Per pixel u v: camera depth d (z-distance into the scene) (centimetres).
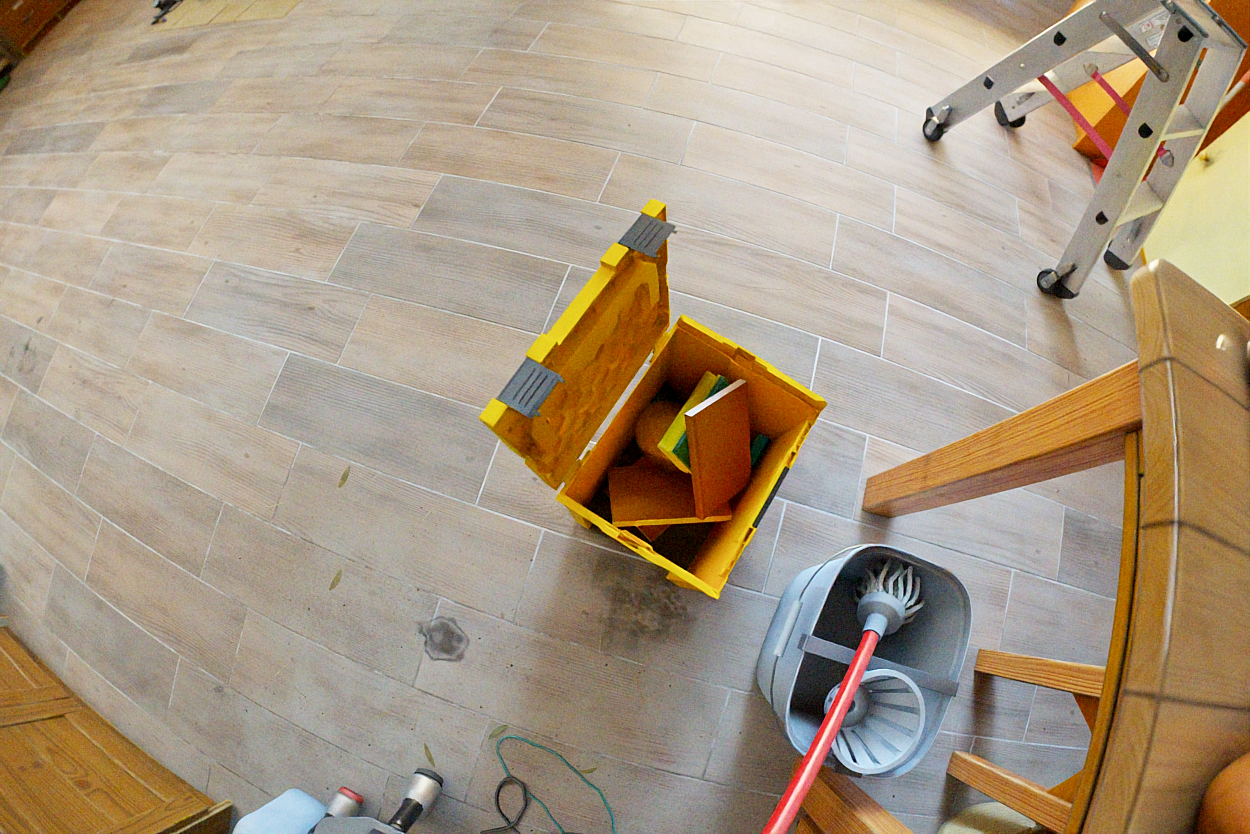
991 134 131.0
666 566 67.2
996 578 96.8
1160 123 64.8
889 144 125.8
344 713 87.4
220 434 100.4
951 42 144.7
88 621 87.6
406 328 107.3
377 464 99.8
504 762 86.6
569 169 118.9
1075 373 110.0
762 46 135.3
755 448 91.6
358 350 105.8
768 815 84.9
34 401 101.1
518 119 123.5
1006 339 111.2
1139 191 93.1
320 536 95.8
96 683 83.9
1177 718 19.7
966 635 68.3
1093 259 98.0
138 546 93.1
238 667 88.2
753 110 126.5
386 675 89.8
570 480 72.3
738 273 112.3
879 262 114.7
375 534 96.4
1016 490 101.7
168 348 105.6
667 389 97.4
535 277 110.8
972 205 121.8
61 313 108.5
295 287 109.8
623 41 133.6
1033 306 114.2
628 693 90.6
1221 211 84.0
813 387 106.0
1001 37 150.3
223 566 93.3
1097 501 101.5
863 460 102.5
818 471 101.7
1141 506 34.4
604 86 127.5
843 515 99.6
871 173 122.3
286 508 97.0
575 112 124.4
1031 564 97.6
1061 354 111.0
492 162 119.3
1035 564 97.6
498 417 46.9
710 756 87.9
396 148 120.9
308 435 100.9
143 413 101.1
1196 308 27.1
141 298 109.4
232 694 86.6
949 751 87.7
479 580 94.9
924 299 112.7
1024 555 98.0
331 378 104.1
